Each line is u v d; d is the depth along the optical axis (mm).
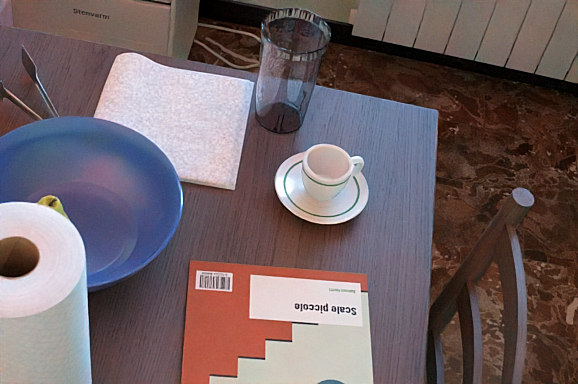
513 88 2549
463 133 2407
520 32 2302
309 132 1283
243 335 1059
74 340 862
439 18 2307
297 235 1167
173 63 1332
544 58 2351
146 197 1136
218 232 1153
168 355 1035
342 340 1073
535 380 1961
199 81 1310
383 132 1302
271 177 1222
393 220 1204
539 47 2327
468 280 1191
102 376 1007
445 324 1275
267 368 1037
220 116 1271
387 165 1264
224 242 1145
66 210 1134
